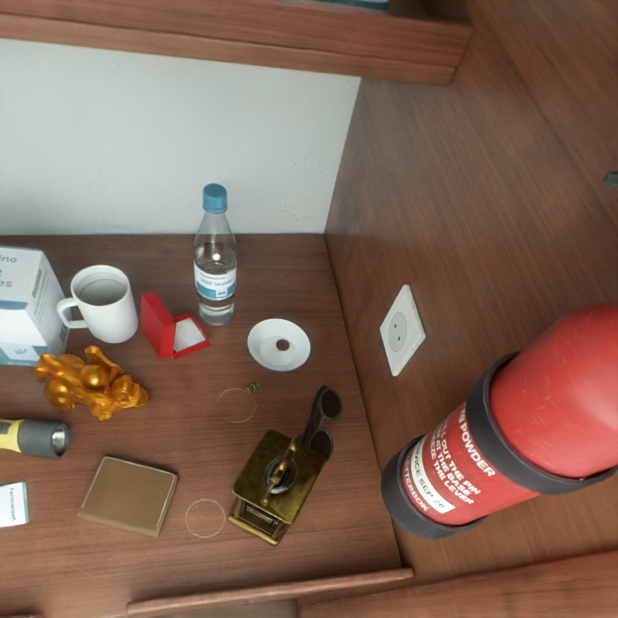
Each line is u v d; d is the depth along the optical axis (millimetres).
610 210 256
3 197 654
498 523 375
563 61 281
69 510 531
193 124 615
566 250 288
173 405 613
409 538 547
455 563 446
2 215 676
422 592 499
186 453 585
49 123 581
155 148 634
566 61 278
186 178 683
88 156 627
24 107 560
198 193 707
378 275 587
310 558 551
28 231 706
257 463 447
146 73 551
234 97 594
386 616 610
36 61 520
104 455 567
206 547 537
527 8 307
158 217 729
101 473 538
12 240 693
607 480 270
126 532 530
